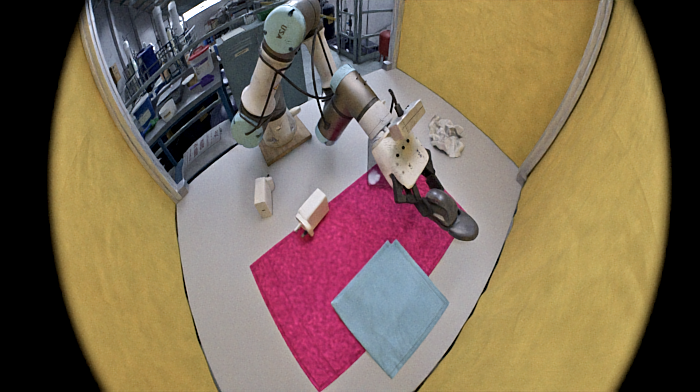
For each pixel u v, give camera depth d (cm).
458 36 57.2
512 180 55.8
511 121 54.9
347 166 55.6
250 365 26.2
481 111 65.0
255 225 44.4
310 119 66.6
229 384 22.1
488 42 48.3
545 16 24.4
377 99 34.4
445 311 35.1
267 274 37.8
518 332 15.7
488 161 59.9
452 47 62.0
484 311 29.9
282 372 26.9
